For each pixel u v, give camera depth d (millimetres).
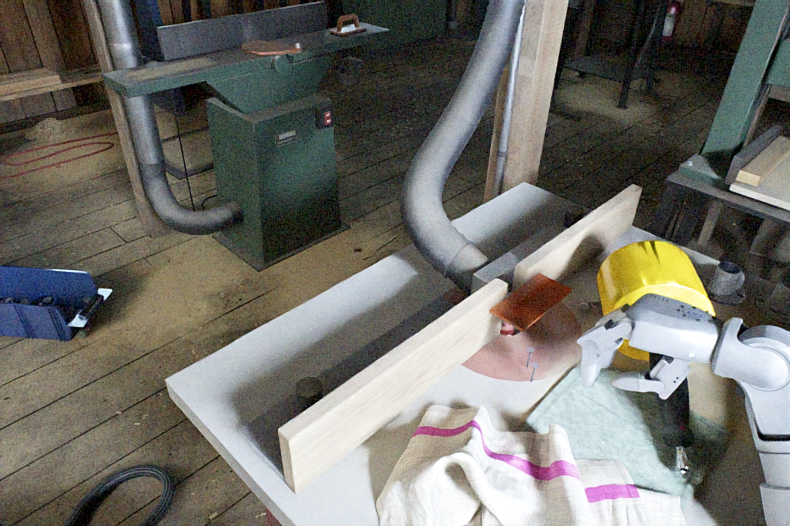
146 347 2039
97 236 2621
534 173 1355
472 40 5680
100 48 2148
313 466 596
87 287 2159
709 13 5596
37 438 1712
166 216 2341
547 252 824
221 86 2056
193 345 2054
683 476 622
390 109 4062
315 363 754
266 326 811
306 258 2512
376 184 3119
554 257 838
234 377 730
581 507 547
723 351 532
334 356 766
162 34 1988
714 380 746
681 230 2004
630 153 3544
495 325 786
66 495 1562
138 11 3679
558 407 697
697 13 5669
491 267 789
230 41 2181
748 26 1459
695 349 546
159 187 2370
